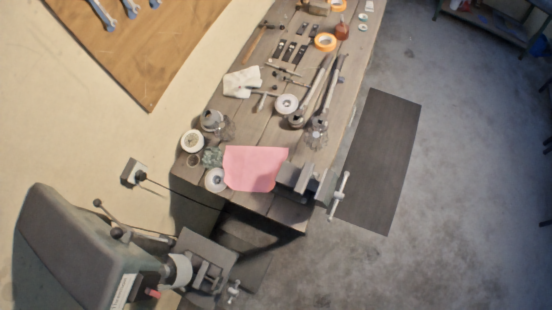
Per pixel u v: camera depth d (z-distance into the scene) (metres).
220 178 1.187
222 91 1.358
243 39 1.447
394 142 2.063
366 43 1.370
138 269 0.509
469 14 2.263
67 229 0.487
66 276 0.448
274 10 1.546
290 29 1.465
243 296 1.791
